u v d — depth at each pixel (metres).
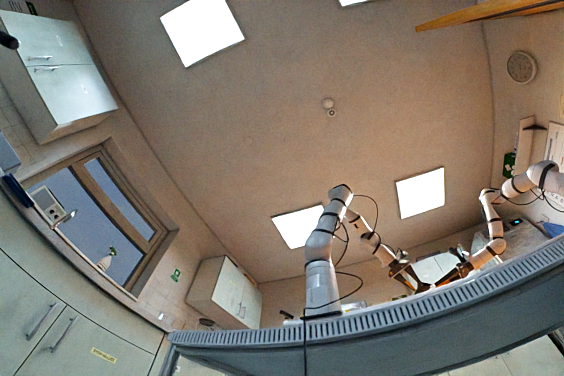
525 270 0.300
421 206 2.305
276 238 2.670
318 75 1.697
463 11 0.647
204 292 1.783
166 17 1.393
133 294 1.384
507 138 1.641
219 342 0.455
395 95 1.739
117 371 0.555
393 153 2.033
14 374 0.277
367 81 1.696
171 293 1.658
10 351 0.299
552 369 0.624
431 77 1.617
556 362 0.639
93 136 1.426
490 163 2.010
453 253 0.912
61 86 0.936
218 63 1.660
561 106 0.930
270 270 3.023
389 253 0.995
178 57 1.623
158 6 1.362
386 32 1.456
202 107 1.869
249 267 3.007
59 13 1.117
